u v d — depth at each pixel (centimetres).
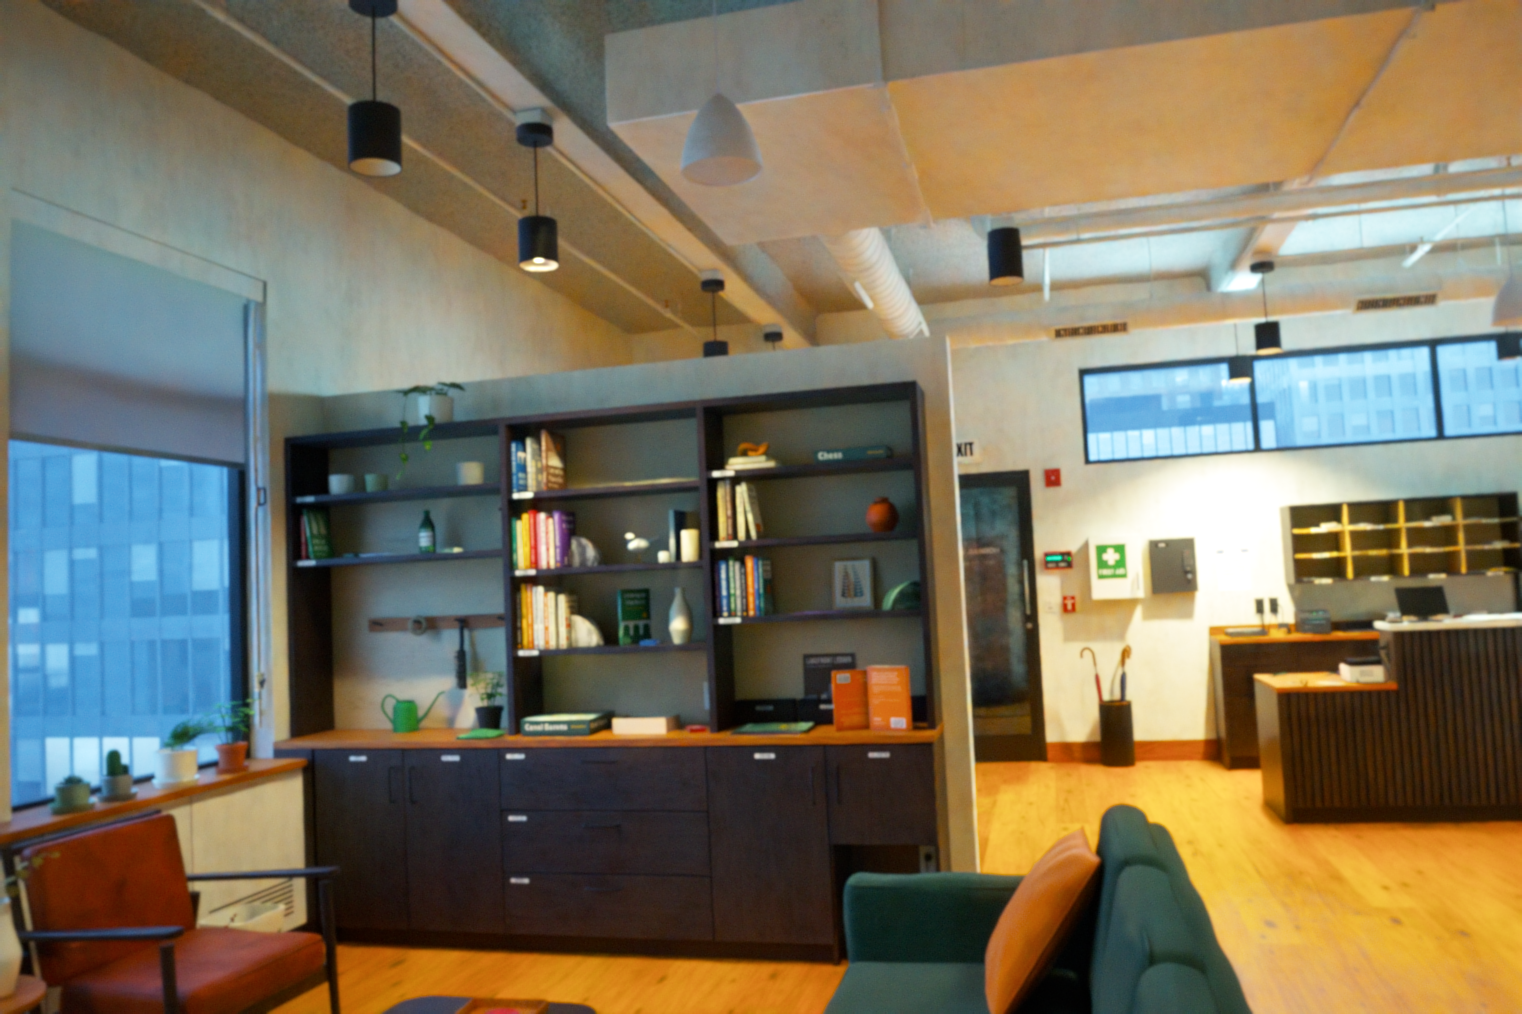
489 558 504.1
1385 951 400.7
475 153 541.2
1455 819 585.8
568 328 819.1
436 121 505.1
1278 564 813.9
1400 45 313.3
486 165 557.8
